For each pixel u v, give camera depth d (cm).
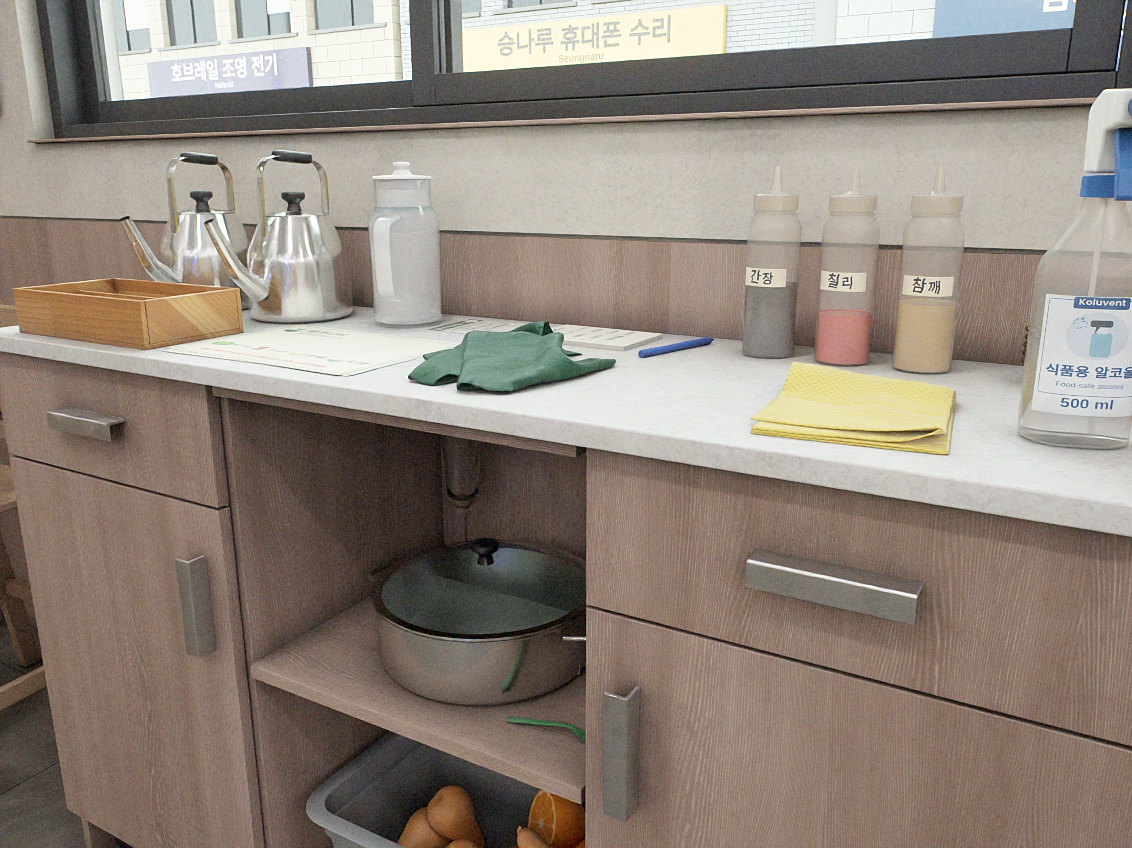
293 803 124.6
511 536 140.2
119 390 113.3
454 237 134.9
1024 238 97.1
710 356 105.3
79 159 175.9
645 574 79.8
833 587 68.4
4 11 177.6
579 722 102.1
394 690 108.5
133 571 120.7
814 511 70.6
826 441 71.3
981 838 69.6
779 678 75.4
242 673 115.1
